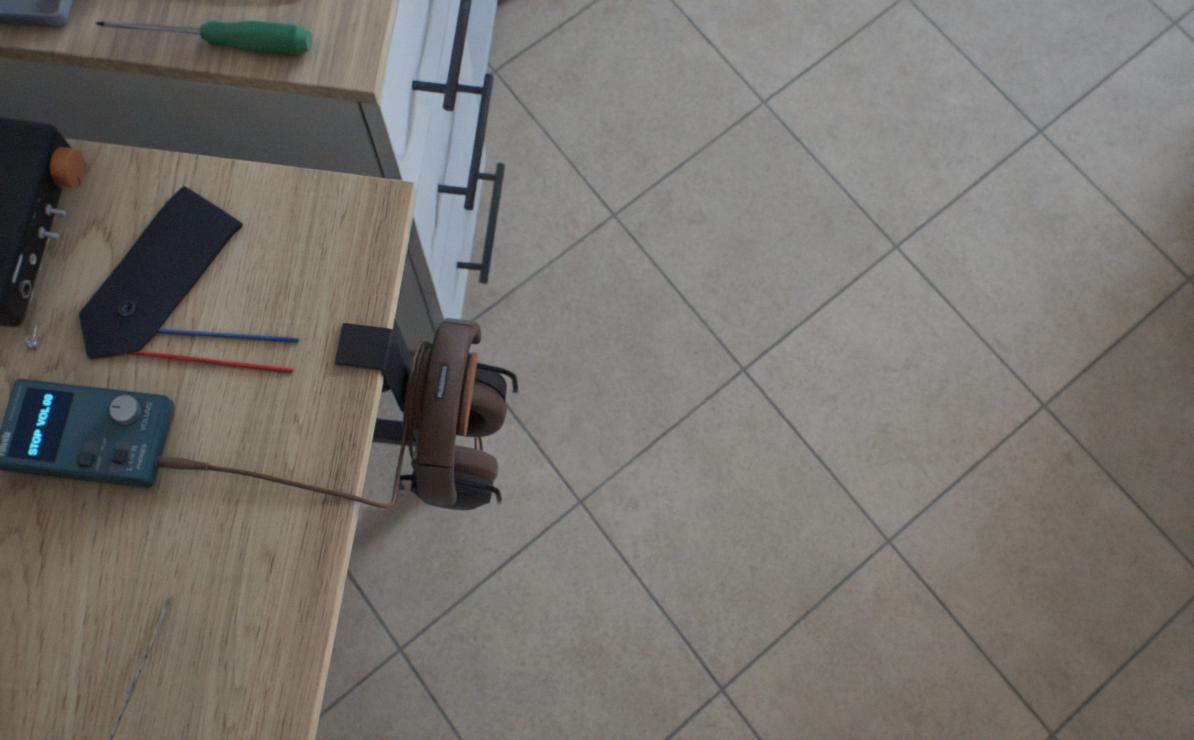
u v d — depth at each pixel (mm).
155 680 785
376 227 898
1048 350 1673
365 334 864
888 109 1798
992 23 1853
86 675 785
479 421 1090
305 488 824
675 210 1734
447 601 1537
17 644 791
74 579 805
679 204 1738
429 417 916
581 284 1691
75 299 873
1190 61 1836
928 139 1782
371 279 883
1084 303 1698
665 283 1695
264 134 1048
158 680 785
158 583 806
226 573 809
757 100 1799
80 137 1097
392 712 1490
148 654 783
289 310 874
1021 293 1701
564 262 1702
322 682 792
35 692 781
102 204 899
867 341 1671
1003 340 1676
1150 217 1746
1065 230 1736
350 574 1546
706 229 1725
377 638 1519
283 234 894
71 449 816
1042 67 1828
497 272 1695
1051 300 1698
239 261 886
